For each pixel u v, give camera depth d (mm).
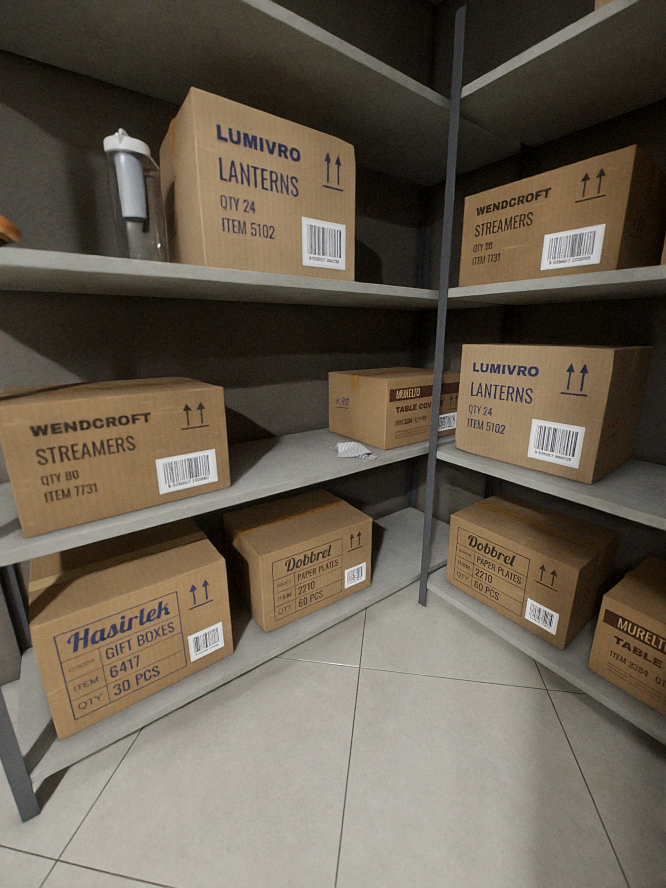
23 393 880
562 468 1124
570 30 868
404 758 1003
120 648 968
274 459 1296
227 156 888
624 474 1154
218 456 1017
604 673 1096
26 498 773
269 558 1212
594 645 1109
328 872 784
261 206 958
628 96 1084
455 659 1315
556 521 1410
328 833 848
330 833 848
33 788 927
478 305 1567
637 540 1348
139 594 971
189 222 959
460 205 1698
